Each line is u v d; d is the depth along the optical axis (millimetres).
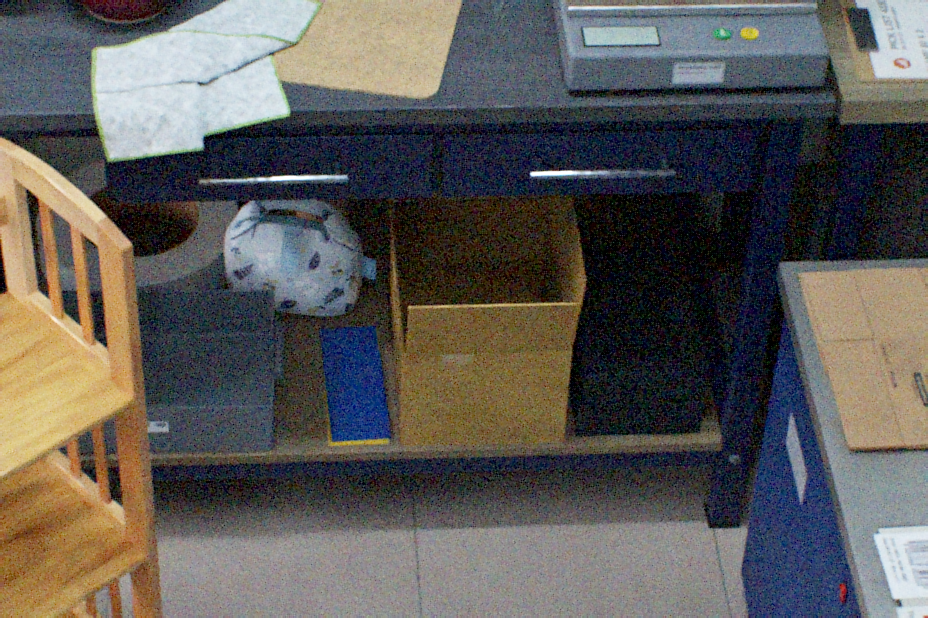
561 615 3680
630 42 3159
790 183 3338
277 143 3223
